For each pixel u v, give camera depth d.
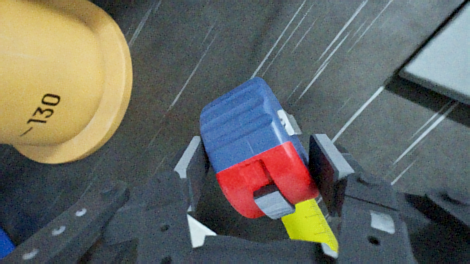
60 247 0.064
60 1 0.248
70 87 0.197
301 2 0.169
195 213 0.190
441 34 0.132
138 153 0.217
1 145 0.284
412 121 0.142
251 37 0.182
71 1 0.243
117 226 0.083
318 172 0.108
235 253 0.057
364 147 0.149
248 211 0.113
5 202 0.274
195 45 0.201
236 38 0.187
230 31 0.189
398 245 0.052
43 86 0.184
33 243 0.066
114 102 0.218
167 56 0.211
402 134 0.143
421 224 0.071
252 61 0.180
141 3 0.225
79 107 0.208
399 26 0.147
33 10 0.189
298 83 0.166
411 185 0.140
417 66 0.134
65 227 0.070
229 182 0.107
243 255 0.057
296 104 0.165
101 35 0.225
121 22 0.233
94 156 0.236
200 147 0.113
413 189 0.140
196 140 0.120
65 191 0.246
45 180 0.257
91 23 0.230
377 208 0.068
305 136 0.162
